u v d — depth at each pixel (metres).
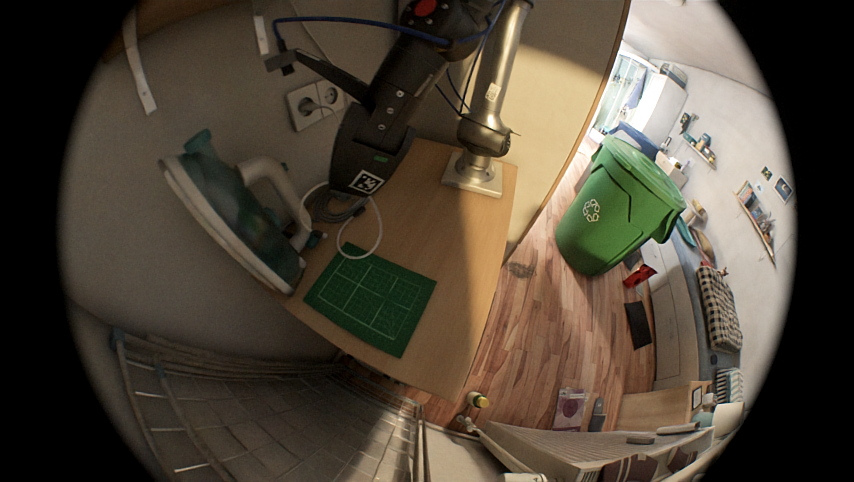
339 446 0.245
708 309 0.387
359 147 0.208
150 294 0.103
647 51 1.314
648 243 1.241
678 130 1.263
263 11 0.119
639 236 0.759
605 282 1.160
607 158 0.805
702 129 0.769
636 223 0.721
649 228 0.682
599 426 0.504
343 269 0.315
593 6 0.157
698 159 0.944
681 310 0.635
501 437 0.422
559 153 0.476
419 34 0.124
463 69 0.422
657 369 0.618
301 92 0.271
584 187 1.084
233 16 0.087
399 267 0.324
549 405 0.690
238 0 0.071
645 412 0.373
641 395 0.478
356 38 0.313
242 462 0.067
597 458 0.149
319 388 0.531
